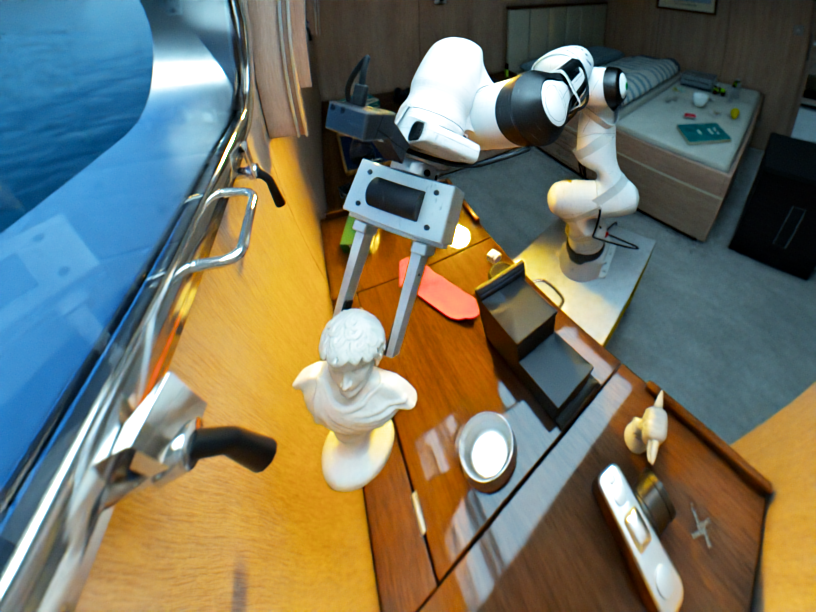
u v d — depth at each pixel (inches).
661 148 54.46
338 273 15.88
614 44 130.72
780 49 76.40
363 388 3.61
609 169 25.58
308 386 3.18
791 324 21.92
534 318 11.18
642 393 8.90
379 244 20.85
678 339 25.09
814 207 31.23
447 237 8.36
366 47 66.25
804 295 25.88
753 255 37.68
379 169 9.67
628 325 29.12
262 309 5.13
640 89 78.76
